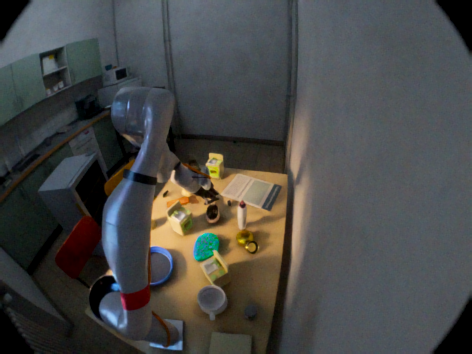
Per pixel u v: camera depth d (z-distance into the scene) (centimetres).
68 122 198.9
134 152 297.4
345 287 18.6
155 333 32.5
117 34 232.4
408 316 6.2
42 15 81.8
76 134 173.6
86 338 75.3
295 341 29.8
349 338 12.2
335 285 21.9
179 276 65.7
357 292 15.2
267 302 56.6
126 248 25.6
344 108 28.7
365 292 13.6
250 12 189.5
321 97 47.9
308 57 69.9
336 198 30.6
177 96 291.0
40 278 103.9
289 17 182.2
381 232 14.1
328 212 34.2
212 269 60.3
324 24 36.0
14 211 92.7
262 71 239.4
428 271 6.2
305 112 82.1
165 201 100.1
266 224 86.0
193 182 68.7
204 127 315.1
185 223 80.6
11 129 104.5
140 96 26.8
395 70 11.6
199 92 279.5
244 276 65.8
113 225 25.2
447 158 6.2
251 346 43.4
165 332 37.1
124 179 27.3
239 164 261.6
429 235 7.2
